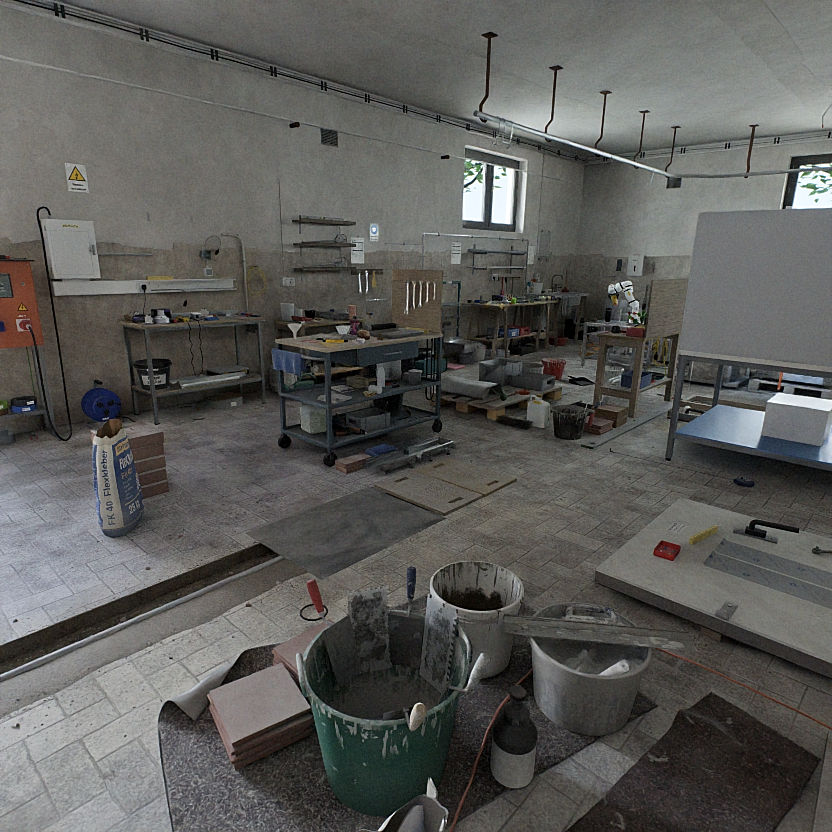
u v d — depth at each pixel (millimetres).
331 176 6324
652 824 1494
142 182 4910
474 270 8506
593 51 5072
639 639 1820
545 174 9410
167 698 1893
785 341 3575
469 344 7775
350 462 3888
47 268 4486
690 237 9315
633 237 9935
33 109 4256
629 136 8508
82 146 4533
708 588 2341
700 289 3841
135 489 3022
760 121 7474
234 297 5755
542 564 2764
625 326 7347
